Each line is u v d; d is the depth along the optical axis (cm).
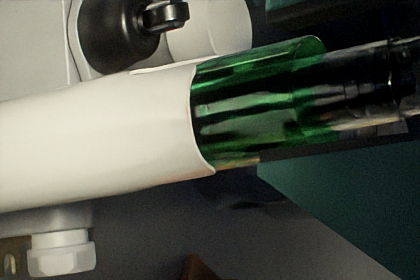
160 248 38.3
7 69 29.9
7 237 30.8
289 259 47.4
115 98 16.6
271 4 14.8
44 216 29.1
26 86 29.4
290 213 45.1
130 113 16.3
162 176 16.5
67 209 29.2
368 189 12.2
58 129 17.3
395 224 11.7
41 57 29.0
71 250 29.3
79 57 28.4
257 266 44.7
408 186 11.6
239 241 43.5
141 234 37.3
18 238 31.2
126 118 16.3
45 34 28.9
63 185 17.6
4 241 30.6
